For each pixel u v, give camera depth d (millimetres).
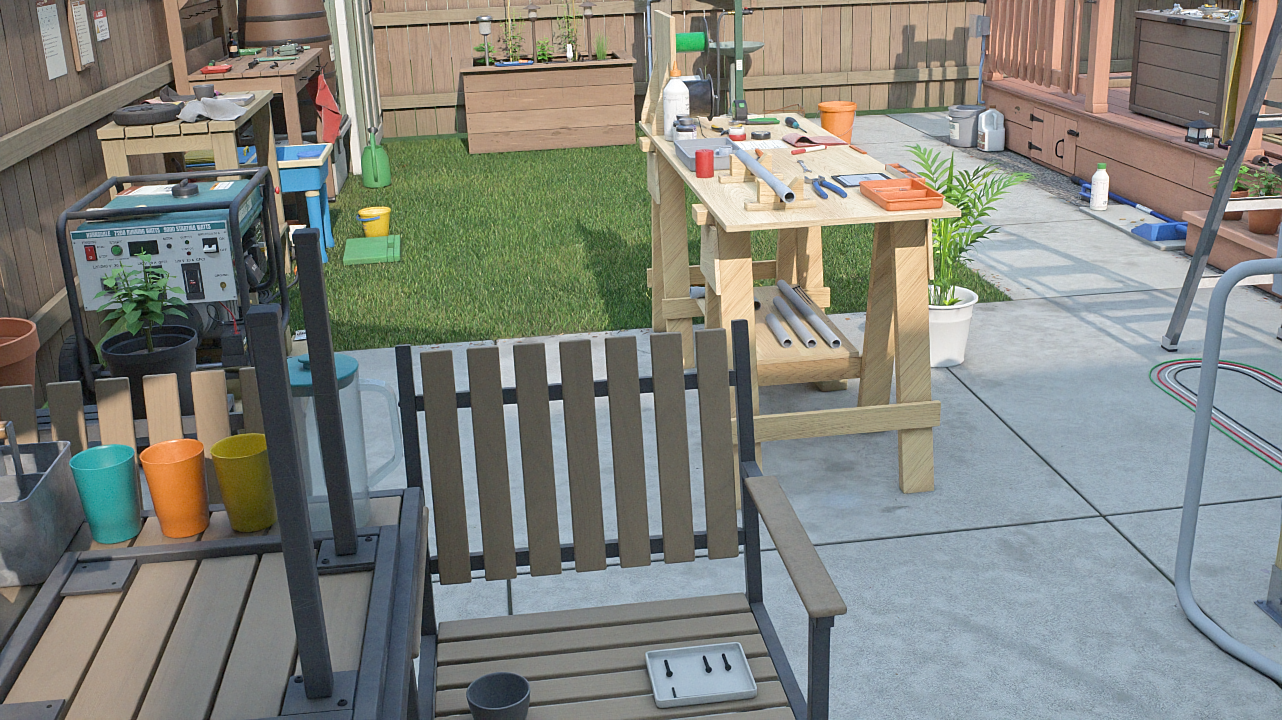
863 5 9366
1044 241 5885
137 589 1570
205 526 1755
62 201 4507
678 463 2041
